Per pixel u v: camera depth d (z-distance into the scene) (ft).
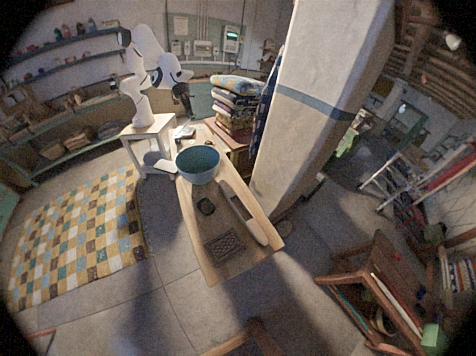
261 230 1.348
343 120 1.111
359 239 3.291
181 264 2.476
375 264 1.287
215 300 2.094
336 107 0.938
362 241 3.243
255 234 1.314
